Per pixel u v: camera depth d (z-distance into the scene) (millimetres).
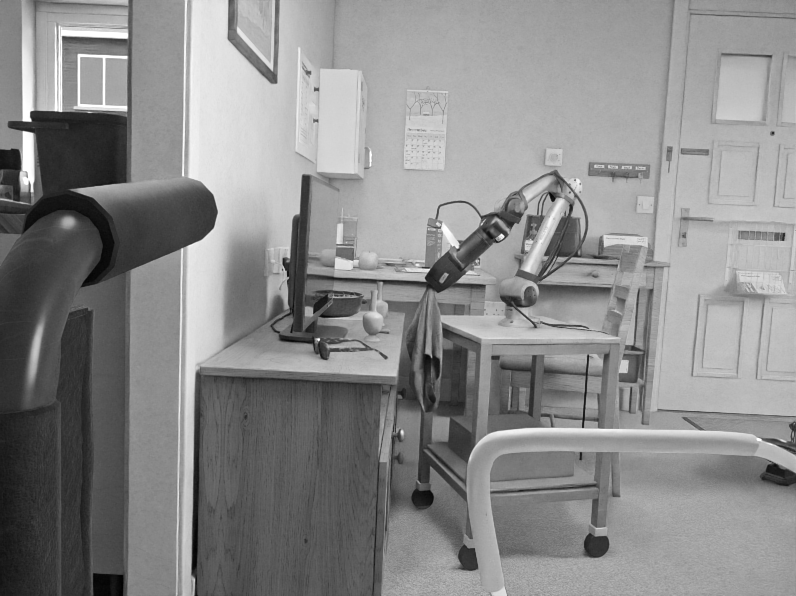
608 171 3648
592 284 3427
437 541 2089
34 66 3786
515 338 1877
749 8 3548
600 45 3598
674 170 3637
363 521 1550
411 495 2437
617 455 2495
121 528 1522
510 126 3648
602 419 1994
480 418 1872
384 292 2663
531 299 2056
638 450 882
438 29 3608
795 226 3665
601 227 3689
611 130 3639
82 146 1478
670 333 3738
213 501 1553
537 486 1963
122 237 230
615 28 3588
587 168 3660
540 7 3586
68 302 206
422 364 2043
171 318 1432
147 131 1395
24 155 3732
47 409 194
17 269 198
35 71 3798
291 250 1729
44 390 195
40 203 224
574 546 2099
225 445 1540
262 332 1991
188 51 1384
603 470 2001
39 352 193
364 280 2660
